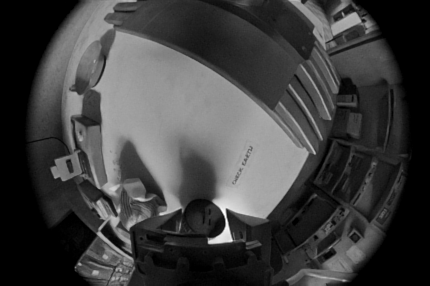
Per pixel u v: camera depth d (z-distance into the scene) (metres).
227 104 0.108
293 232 1.158
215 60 0.054
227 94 0.105
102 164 0.098
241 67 0.057
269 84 0.061
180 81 0.096
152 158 0.114
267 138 0.122
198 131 0.112
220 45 0.051
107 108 0.088
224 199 0.141
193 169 0.123
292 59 0.056
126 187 0.084
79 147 0.062
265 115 0.115
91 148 0.073
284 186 0.150
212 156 0.121
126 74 0.082
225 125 0.113
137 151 0.110
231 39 0.050
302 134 0.083
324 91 0.077
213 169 0.125
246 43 0.052
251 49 0.053
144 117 0.101
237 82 0.060
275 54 0.055
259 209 0.159
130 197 0.085
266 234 0.051
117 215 0.137
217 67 0.056
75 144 0.057
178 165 0.120
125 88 0.087
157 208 0.128
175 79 0.095
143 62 0.082
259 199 0.150
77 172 0.054
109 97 0.085
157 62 0.086
